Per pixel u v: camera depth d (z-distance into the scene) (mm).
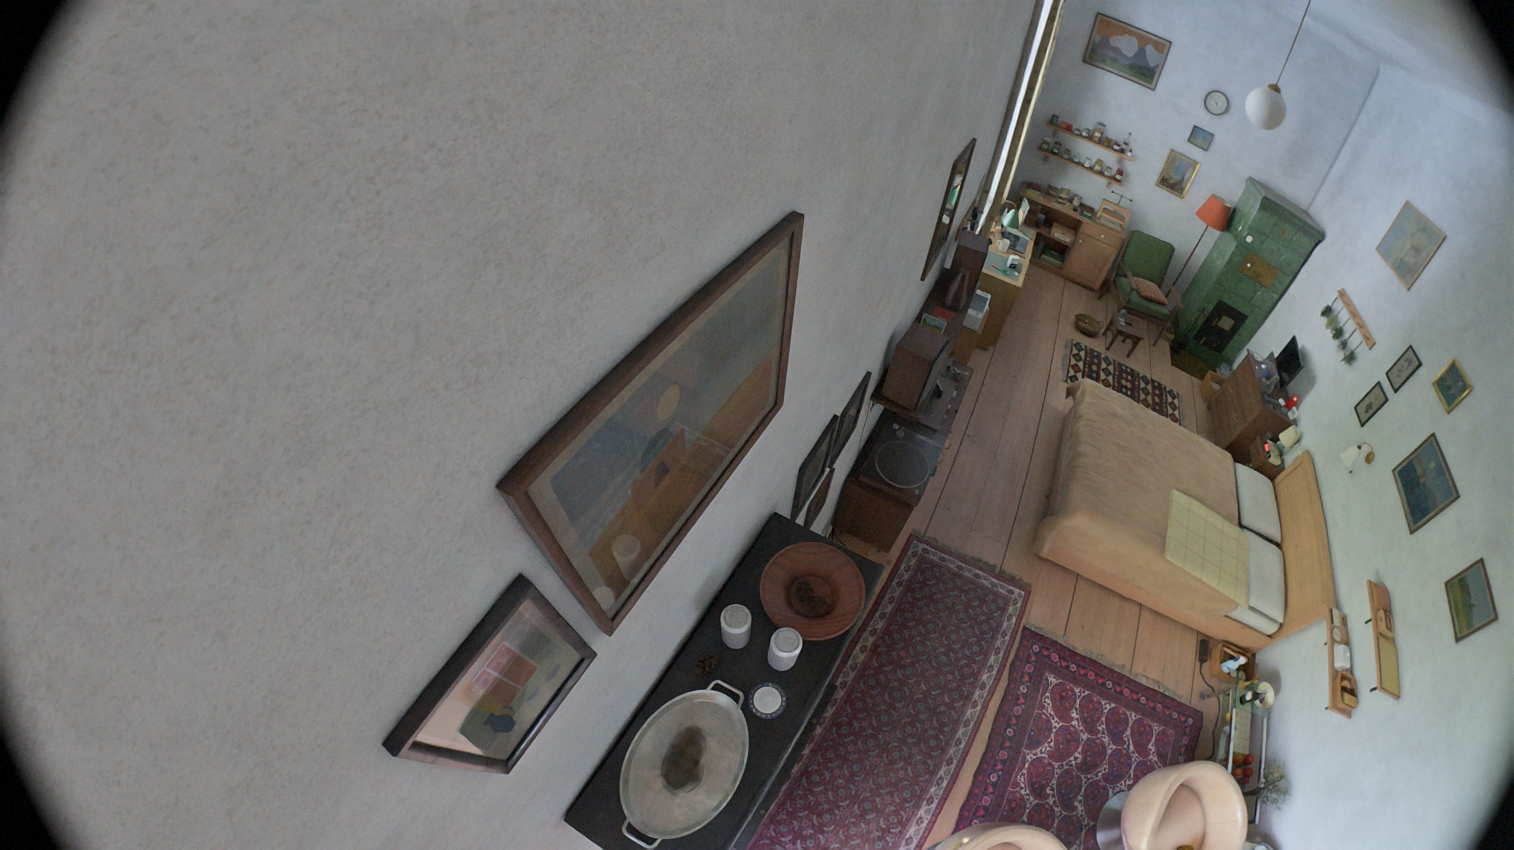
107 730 108
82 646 100
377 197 204
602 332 435
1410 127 1709
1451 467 1308
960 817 2144
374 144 188
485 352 323
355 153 182
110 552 117
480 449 356
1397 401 1870
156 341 125
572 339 403
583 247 366
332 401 227
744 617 1052
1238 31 2739
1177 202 4250
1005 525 3285
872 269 1251
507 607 439
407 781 385
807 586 1210
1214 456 3101
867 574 1286
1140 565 2658
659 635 962
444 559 358
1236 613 2467
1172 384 4328
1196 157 3819
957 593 2968
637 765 965
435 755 394
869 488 2697
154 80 81
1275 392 3219
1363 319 2355
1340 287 2702
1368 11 1190
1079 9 3512
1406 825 761
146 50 72
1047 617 2870
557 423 428
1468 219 1230
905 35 740
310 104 149
